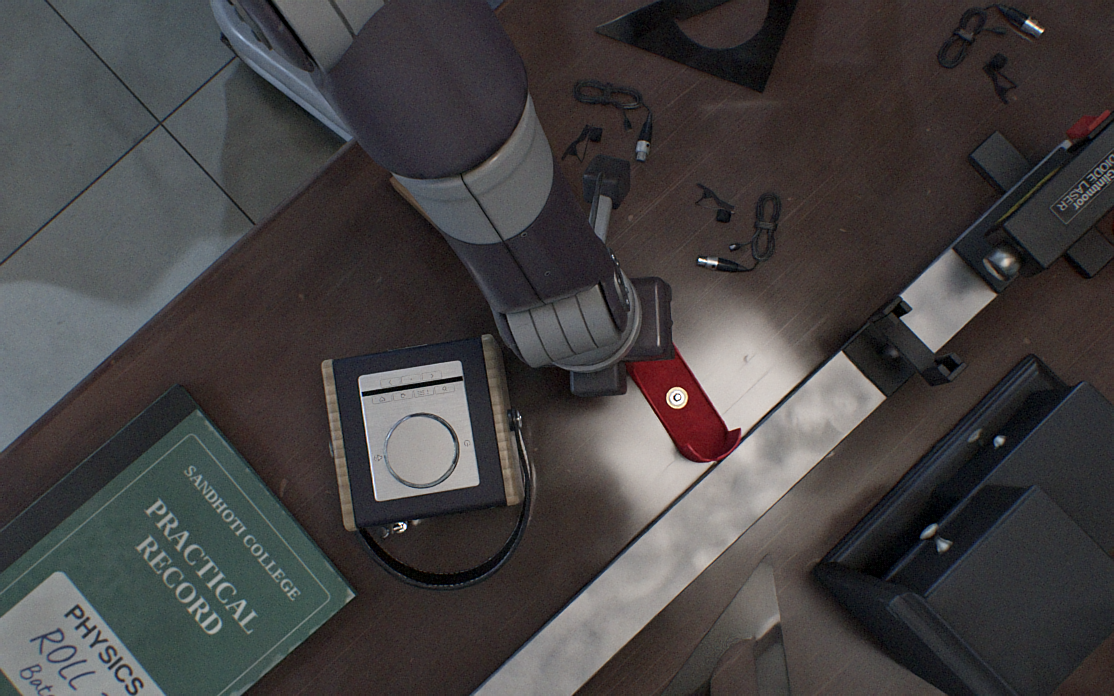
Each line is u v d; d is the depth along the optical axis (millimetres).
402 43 494
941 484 958
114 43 1906
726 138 1010
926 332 967
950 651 745
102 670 967
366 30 487
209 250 1878
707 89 1013
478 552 984
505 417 884
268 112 1895
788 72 1014
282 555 972
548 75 1015
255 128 1893
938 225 1002
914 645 804
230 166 1889
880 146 1008
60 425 996
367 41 490
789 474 959
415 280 1002
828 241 1002
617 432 991
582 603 952
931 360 893
